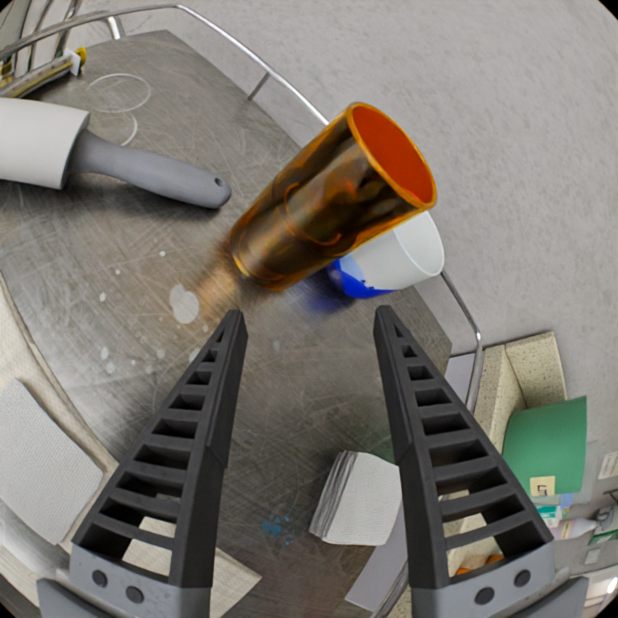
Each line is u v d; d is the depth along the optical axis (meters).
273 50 0.253
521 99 0.171
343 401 0.231
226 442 0.075
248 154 0.242
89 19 0.110
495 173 0.241
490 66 0.165
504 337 0.364
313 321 0.235
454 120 0.228
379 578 0.216
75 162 0.121
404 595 0.175
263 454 0.180
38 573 0.053
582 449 0.190
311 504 0.187
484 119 0.209
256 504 0.165
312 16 0.203
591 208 0.189
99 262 0.149
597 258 0.214
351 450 0.222
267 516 0.166
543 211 0.232
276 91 0.294
